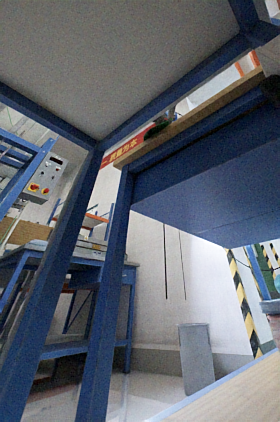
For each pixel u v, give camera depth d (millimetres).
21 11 347
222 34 391
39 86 460
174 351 1348
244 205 622
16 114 4386
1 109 1847
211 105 501
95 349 328
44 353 1114
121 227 499
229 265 1436
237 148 434
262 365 630
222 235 862
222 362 1151
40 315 287
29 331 270
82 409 284
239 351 1132
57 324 2320
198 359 1012
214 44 405
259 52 236
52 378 1364
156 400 926
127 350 1471
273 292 2627
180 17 365
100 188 3815
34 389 1167
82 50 402
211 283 1449
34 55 406
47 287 312
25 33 374
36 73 436
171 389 1048
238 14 339
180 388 1055
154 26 374
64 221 405
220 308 1319
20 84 454
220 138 492
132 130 530
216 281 1435
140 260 2043
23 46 392
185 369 1012
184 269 1657
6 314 1837
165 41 396
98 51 405
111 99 496
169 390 1036
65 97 486
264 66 256
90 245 2040
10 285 1144
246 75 462
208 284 1459
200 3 350
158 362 1373
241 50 379
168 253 1861
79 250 1758
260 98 444
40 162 1560
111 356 332
